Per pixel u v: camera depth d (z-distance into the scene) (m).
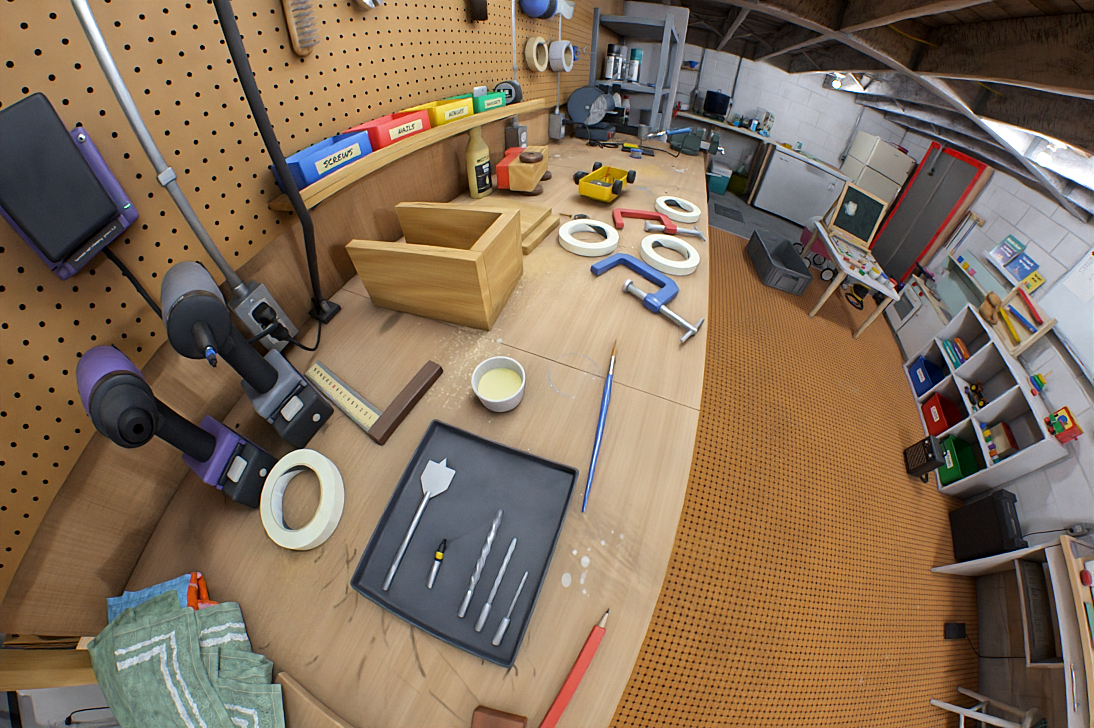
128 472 0.155
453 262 0.328
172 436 0.160
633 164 0.908
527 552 0.248
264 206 0.273
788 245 2.139
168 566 0.161
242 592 0.178
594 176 0.679
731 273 2.037
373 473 0.287
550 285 0.476
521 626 0.205
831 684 0.518
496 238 0.353
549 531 0.260
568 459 0.308
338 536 0.241
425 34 0.346
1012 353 0.628
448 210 0.407
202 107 0.137
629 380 0.369
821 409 1.327
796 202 2.643
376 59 0.304
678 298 0.467
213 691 0.078
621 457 0.310
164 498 0.205
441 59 0.413
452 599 0.217
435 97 0.458
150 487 0.185
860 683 0.476
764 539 0.959
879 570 0.764
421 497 0.274
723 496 1.087
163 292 0.135
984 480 0.663
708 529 1.009
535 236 0.534
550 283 0.479
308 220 0.254
